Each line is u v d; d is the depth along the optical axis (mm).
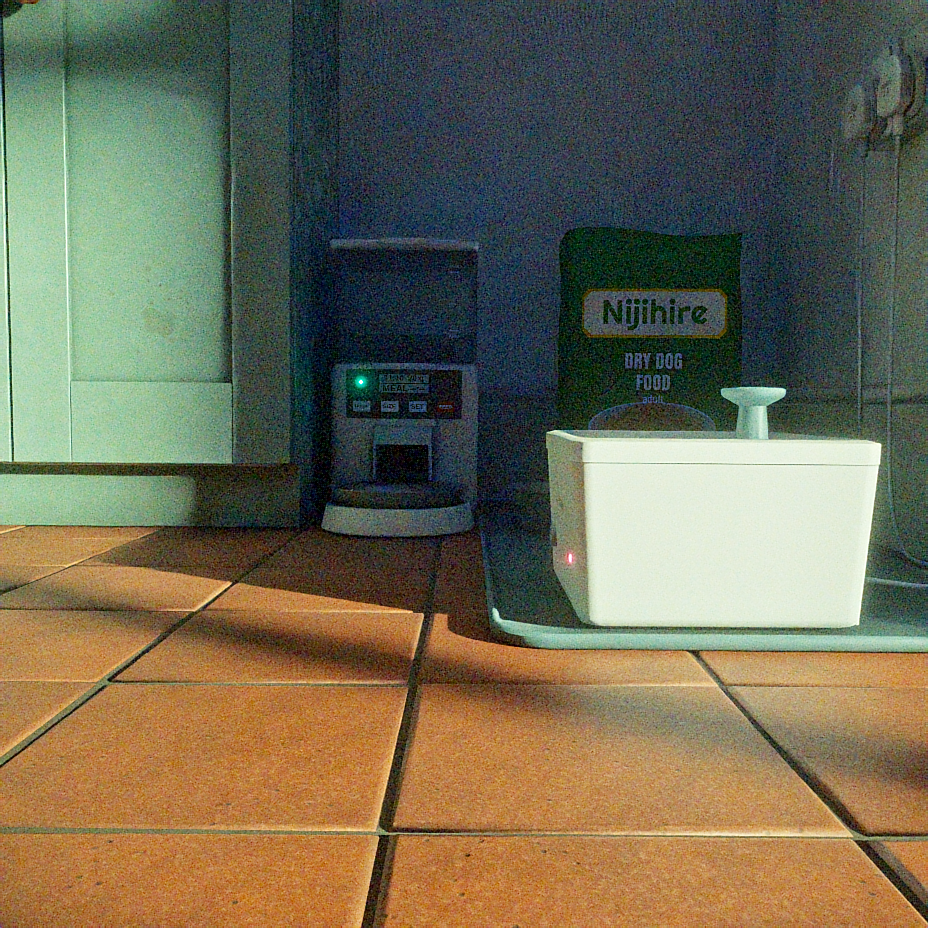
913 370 881
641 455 522
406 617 586
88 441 950
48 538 915
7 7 919
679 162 1298
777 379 1267
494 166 1297
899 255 911
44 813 304
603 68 1288
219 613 590
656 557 530
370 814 305
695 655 507
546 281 1308
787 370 1227
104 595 641
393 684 449
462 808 308
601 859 274
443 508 945
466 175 1297
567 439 551
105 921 239
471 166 1296
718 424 1151
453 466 1084
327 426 1189
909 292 890
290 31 931
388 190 1298
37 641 521
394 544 889
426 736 374
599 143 1295
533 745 365
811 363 1142
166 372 953
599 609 534
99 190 940
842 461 523
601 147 1296
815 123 1136
